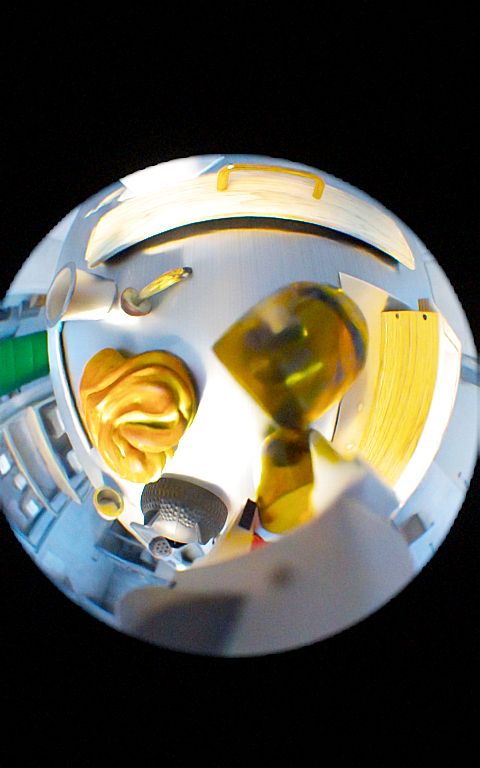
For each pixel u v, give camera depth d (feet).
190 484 0.638
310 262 0.328
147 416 0.386
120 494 0.754
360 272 0.305
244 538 0.297
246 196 0.181
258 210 0.212
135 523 0.893
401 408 0.312
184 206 0.202
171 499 0.562
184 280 0.379
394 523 2.588
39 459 2.158
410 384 0.268
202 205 0.204
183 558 1.175
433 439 0.252
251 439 0.556
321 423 0.522
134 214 0.189
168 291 0.392
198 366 0.476
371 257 0.257
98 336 0.441
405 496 0.338
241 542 0.284
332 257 0.305
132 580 3.162
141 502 0.600
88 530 3.266
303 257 0.324
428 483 1.712
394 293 0.298
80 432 0.571
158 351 0.425
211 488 0.659
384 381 0.395
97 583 1.839
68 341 0.441
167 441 0.413
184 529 0.535
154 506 0.554
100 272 0.337
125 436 0.402
